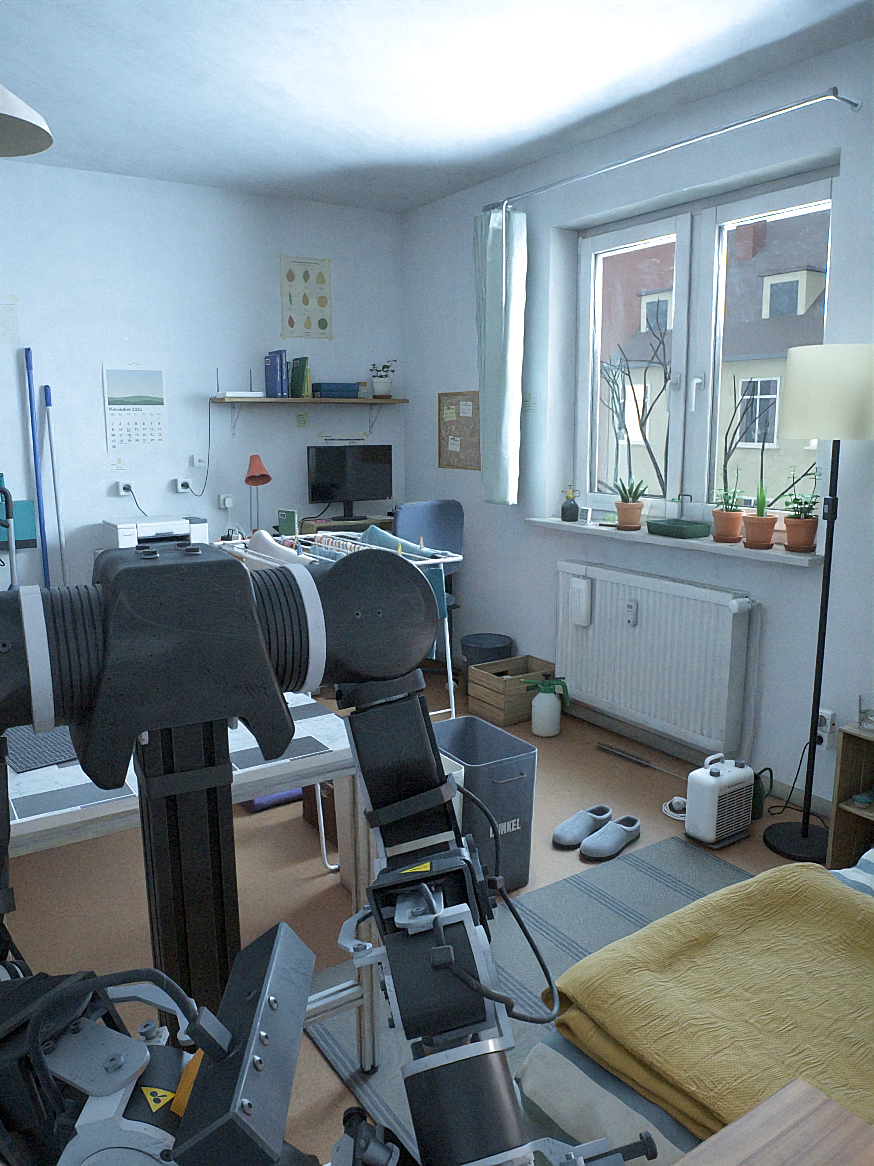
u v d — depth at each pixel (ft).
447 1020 1.485
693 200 10.860
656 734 11.685
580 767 11.077
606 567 11.803
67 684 1.842
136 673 1.887
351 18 7.949
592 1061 3.364
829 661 9.390
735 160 9.682
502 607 14.329
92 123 10.632
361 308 15.463
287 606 2.088
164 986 1.047
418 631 2.230
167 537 13.645
